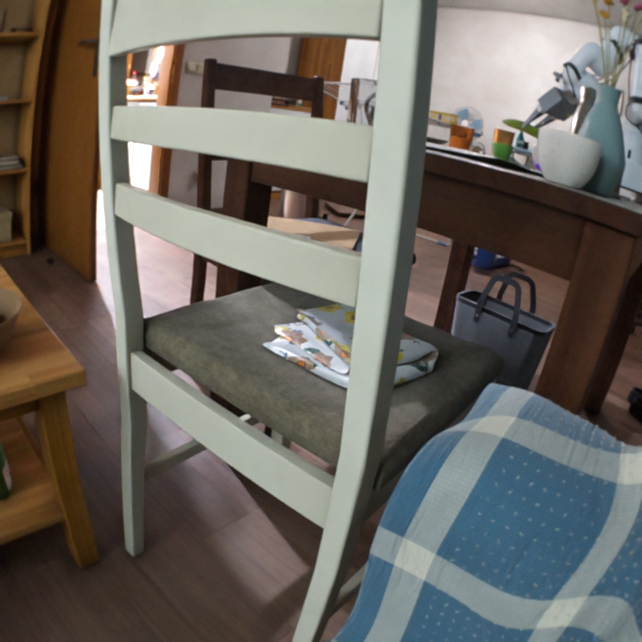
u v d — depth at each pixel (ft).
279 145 1.136
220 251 1.387
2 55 6.045
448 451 0.909
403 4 0.831
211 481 3.403
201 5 1.085
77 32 5.737
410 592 0.914
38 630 1.913
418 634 0.897
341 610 2.517
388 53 0.900
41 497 2.268
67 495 2.193
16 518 2.073
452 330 5.747
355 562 2.889
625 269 1.633
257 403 1.808
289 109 13.462
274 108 12.970
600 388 4.939
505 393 1.100
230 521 3.071
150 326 2.184
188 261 7.936
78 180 6.212
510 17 13.984
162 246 8.547
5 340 1.892
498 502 0.815
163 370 2.052
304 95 4.507
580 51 3.706
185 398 1.932
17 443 2.604
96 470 3.242
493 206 1.986
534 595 0.743
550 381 1.944
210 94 3.762
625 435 4.663
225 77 3.856
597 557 0.698
